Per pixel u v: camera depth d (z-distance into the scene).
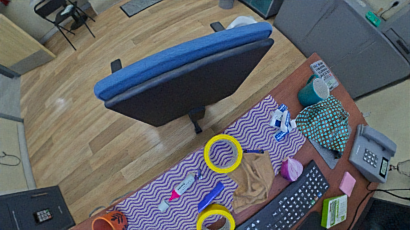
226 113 1.214
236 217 0.362
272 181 0.372
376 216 0.191
